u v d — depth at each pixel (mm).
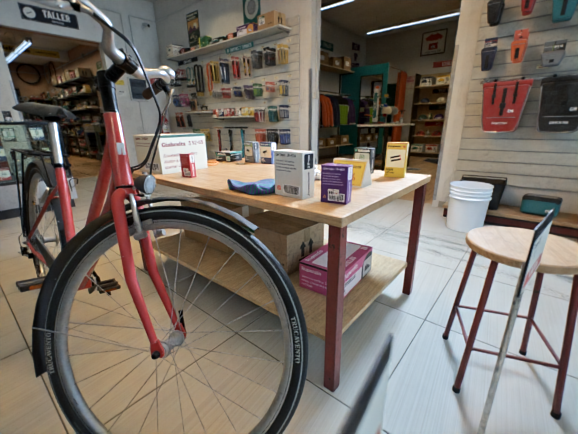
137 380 1026
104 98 735
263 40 3919
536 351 1126
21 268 1858
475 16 2463
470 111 2637
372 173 1397
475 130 2648
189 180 1300
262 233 1407
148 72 810
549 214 484
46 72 10425
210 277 1362
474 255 1032
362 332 1243
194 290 1580
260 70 4081
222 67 4321
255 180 1275
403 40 7267
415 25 6814
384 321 1310
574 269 743
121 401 949
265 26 3571
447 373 1035
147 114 5633
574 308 793
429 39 6901
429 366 1066
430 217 2715
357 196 971
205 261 1510
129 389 992
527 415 883
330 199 894
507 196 2633
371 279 1311
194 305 1451
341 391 972
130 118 5417
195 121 5366
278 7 3665
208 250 1641
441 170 2929
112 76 740
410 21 5796
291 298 677
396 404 924
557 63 2082
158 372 1058
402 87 7254
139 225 695
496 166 2615
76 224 2682
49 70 9988
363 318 1332
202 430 855
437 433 836
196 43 4830
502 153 2564
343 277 853
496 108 2381
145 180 718
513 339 1190
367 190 1054
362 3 5504
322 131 7111
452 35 6606
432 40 6867
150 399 955
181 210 710
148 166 1530
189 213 707
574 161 2284
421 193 1334
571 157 2290
